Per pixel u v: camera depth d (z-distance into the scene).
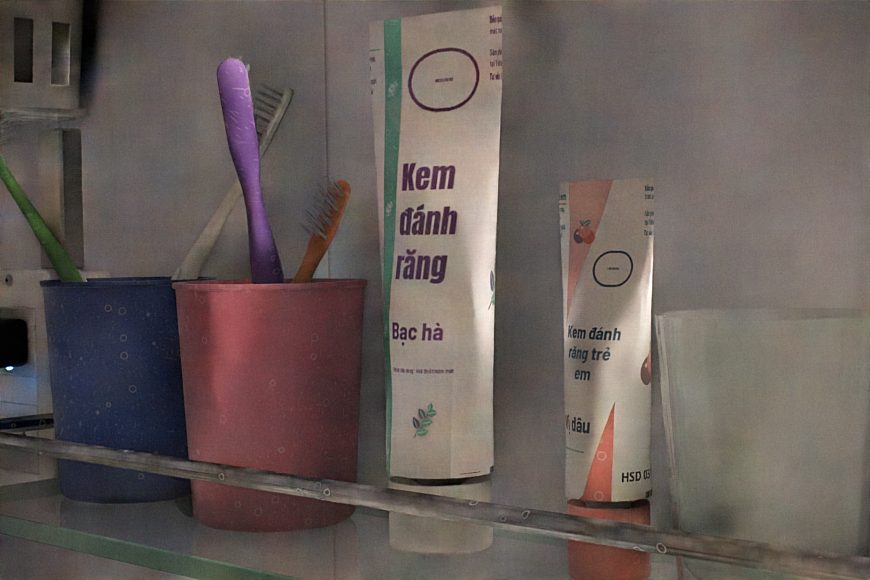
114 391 0.644
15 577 0.871
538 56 0.592
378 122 0.562
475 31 0.535
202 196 0.739
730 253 0.536
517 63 0.600
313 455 0.582
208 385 0.581
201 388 0.584
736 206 0.534
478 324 0.535
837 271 0.508
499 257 0.610
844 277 0.506
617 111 0.567
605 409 0.483
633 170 0.563
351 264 0.669
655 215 0.557
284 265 0.700
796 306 0.519
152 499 0.652
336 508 0.592
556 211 0.589
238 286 0.570
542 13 0.590
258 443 0.576
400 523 0.542
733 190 0.534
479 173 0.532
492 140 0.531
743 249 0.532
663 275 0.556
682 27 0.546
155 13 0.760
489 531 0.547
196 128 0.741
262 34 0.704
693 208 0.546
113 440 0.646
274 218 0.703
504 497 0.613
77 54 0.773
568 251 0.507
